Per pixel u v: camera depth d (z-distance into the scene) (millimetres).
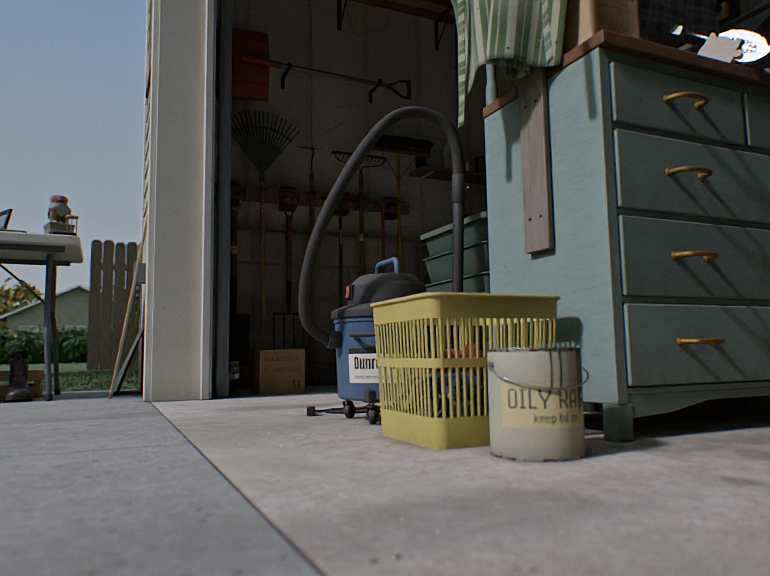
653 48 1353
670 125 1370
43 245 2773
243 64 3738
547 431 1031
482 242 1743
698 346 1335
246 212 3752
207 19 2774
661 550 567
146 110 3678
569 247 1376
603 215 1283
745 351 1396
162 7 2728
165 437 1418
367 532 639
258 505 761
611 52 1329
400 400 1305
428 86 4387
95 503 785
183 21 2760
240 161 3769
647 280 1293
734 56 1493
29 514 735
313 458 1099
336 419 1748
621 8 1429
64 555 580
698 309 1347
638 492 798
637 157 1318
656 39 5415
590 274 1313
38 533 654
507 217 1593
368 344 1606
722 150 1434
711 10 1982
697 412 1780
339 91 4094
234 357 3472
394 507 740
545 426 1032
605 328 1269
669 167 1355
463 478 904
